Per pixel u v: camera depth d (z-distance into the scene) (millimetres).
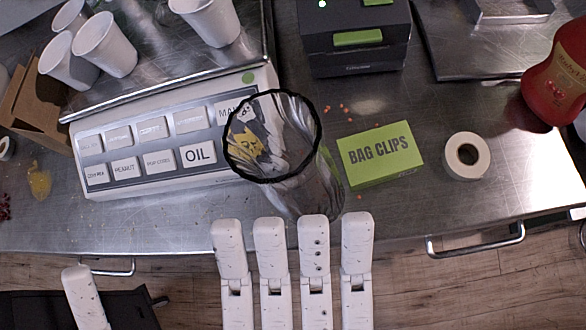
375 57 382
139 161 400
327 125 415
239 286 148
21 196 530
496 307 970
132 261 535
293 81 450
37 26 664
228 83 362
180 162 390
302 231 132
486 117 366
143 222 435
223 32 331
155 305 1210
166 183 400
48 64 358
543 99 310
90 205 469
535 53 353
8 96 383
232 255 139
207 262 1303
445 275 1065
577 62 240
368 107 410
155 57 381
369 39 329
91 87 399
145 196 448
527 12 375
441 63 383
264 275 143
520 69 353
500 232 1056
